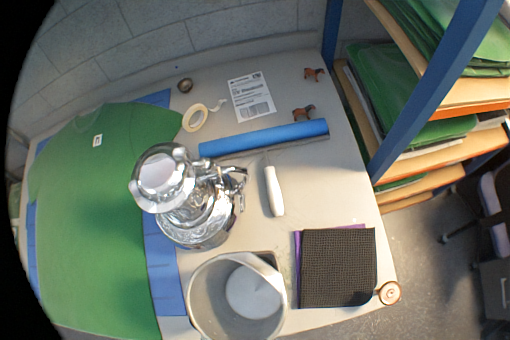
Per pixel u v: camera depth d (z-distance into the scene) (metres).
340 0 0.567
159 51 0.624
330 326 1.193
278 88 0.676
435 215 1.422
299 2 0.596
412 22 0.378
